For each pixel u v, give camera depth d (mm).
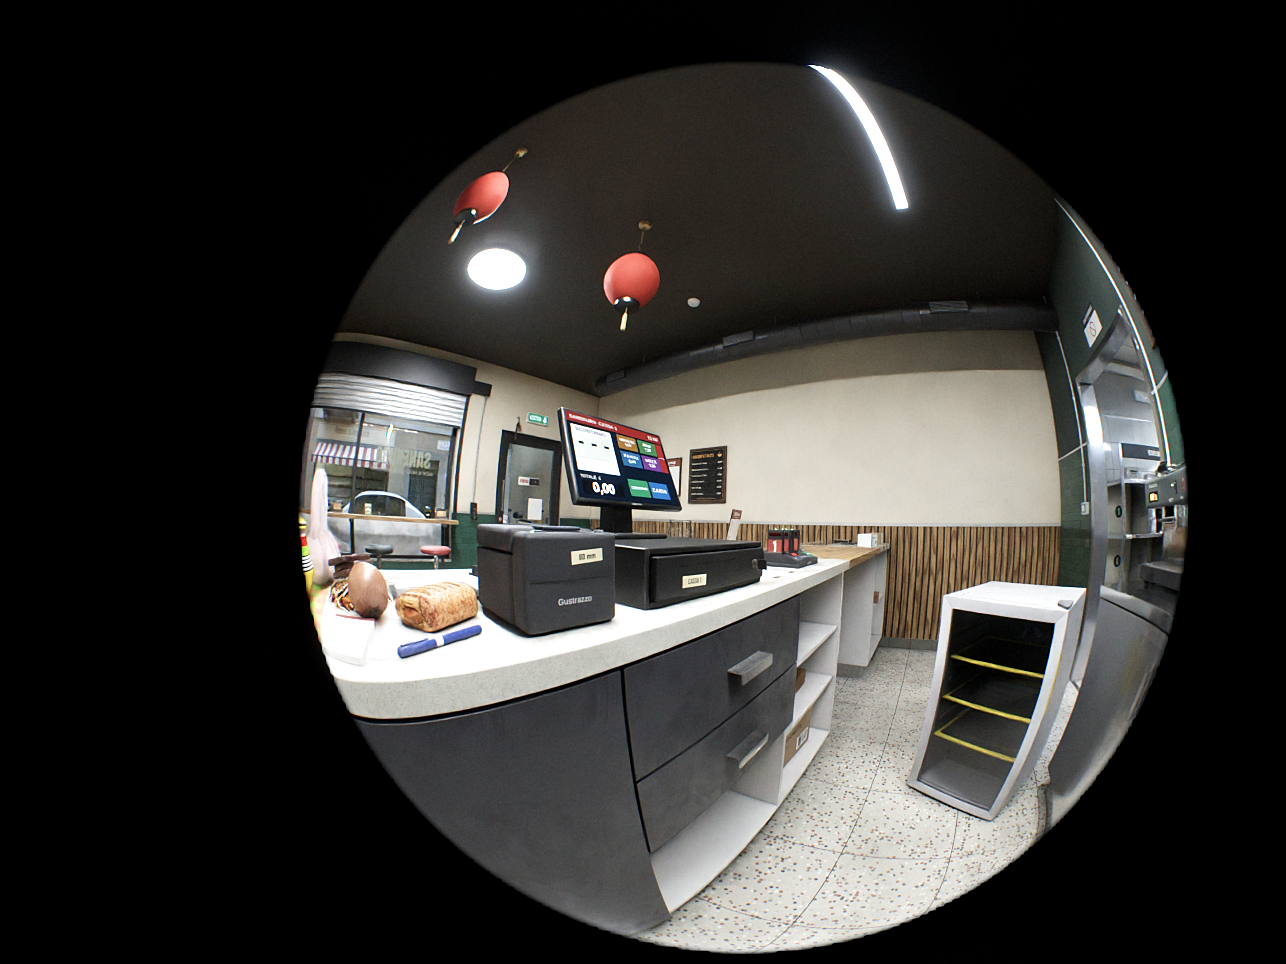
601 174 1207
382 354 1954
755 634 724
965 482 2683
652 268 1621
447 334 2496
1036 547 2318
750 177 1356
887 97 516
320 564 208
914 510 2900
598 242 1830
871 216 1571
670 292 2548
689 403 4163
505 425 3708
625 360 3821
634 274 1562
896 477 2992
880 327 2406
